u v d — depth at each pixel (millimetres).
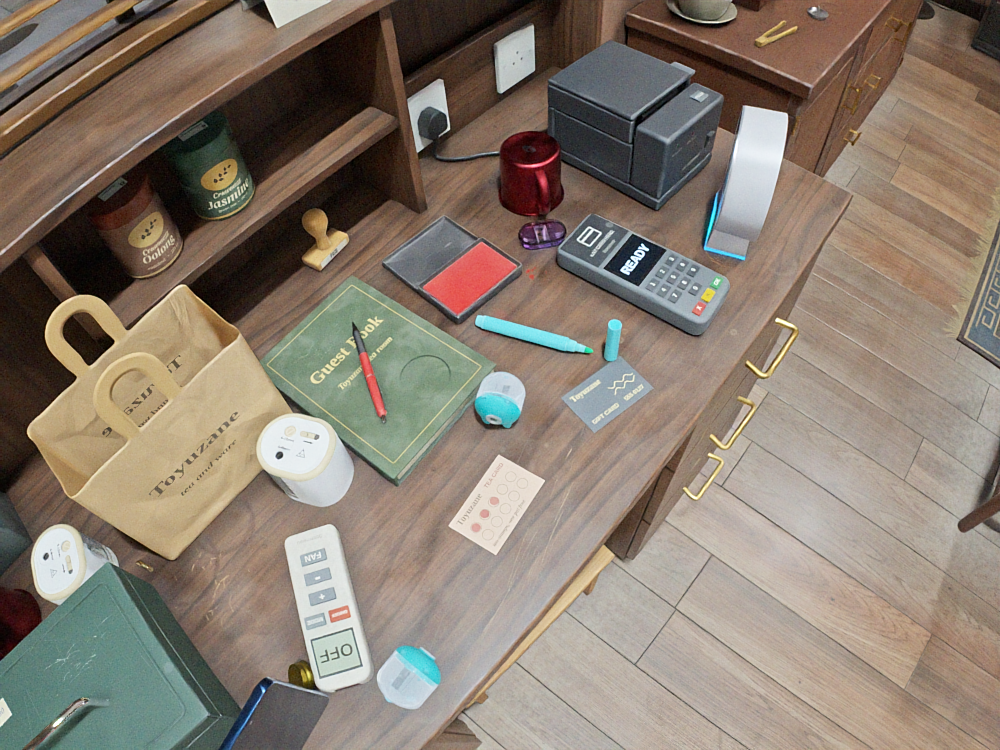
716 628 1273
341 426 657
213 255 619
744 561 1345
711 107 759
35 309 606
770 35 1135
